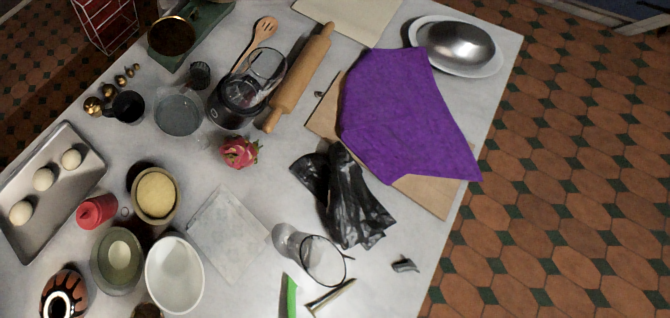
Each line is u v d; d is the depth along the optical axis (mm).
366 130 590
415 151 561
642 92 1261
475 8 1598
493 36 670
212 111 604
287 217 541
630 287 963
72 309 469
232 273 503
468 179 525
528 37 1467
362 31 712
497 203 1131
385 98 617
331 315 462
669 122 1189
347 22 737
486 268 1038
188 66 748
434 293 1023
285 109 610
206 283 507
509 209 1116
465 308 993
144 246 550
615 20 1405
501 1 1597
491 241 1074
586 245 1032
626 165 1135
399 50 680
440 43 634
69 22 1998
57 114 1628
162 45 668
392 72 656
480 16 1568
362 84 640
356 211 500
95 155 657
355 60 689
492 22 1539
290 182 571
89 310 511
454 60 621
